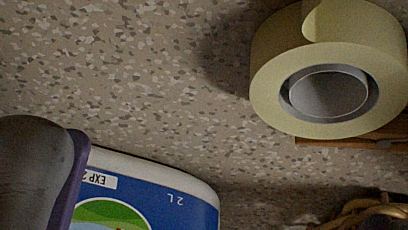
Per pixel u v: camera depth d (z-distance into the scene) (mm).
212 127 303
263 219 369
